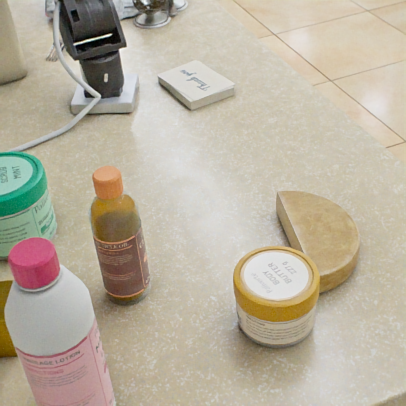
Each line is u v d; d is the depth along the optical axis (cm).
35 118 94.9
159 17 118.6
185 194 78.9
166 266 69.4
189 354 60.3
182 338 61.8
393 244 70.1
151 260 70.3
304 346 60.3
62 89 101.2
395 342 60.1
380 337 60.6
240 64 104.4
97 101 92.6
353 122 89.2
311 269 59.6
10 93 101.1
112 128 91.6
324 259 65.0
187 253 70.8
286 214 70.7
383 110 259.6
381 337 60.6
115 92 94.6
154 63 106.4
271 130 88.9
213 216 75.4
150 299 65.9
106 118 93.8
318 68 290.0
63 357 47.0
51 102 98.3
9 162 71.5
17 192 67.0
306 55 300.4
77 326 46.4
